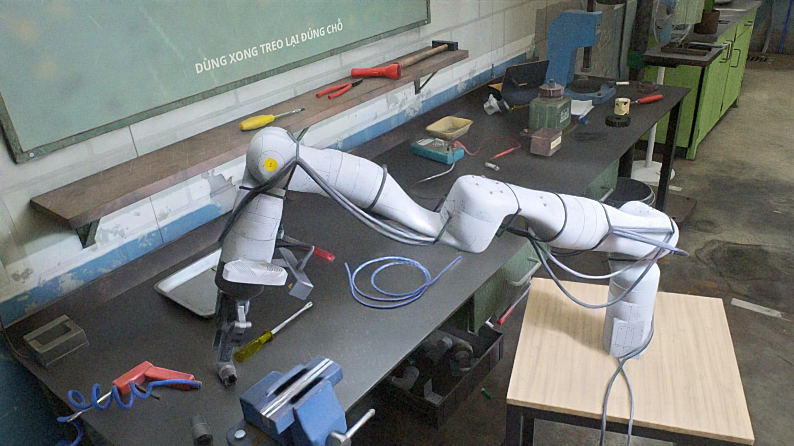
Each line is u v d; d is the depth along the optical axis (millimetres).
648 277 1167
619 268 1186
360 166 863
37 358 1208
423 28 2101
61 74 1189
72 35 1186
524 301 2401
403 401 1892
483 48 2448
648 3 2904
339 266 1454
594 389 1189
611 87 2436
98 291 1365
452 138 2104
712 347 1269
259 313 1310
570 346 1304
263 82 1611
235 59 1505
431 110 2234
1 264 1163
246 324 883
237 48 1501
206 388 1117
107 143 1315
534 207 936
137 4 1273
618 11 3533
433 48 2104
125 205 1204
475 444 1803
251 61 1545
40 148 1191
